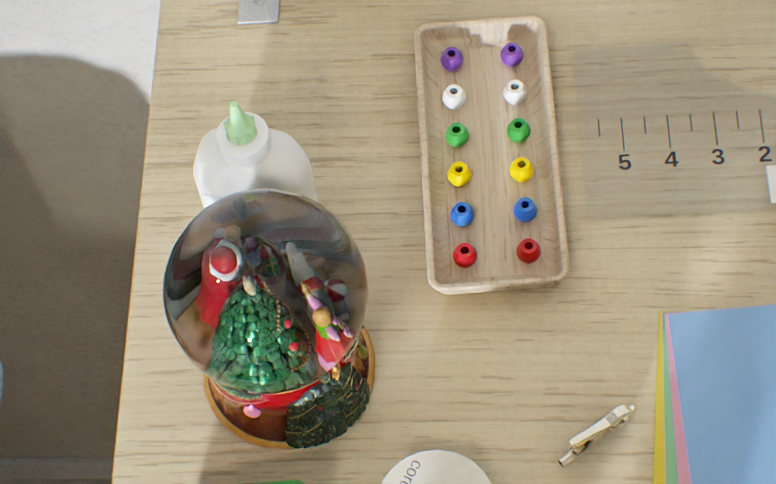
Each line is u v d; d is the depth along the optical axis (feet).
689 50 3.571
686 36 3.585
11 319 5.231
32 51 4.056
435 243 3.382
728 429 3.208
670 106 3.517
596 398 3.260
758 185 3.427
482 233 3.410
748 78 3.532
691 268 3.361
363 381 3.236
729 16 3.599
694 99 3.520
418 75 3.529
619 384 3.269
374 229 3.446
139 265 3.449
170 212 3.495
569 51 3.590
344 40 3.641
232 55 3.644
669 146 3.478
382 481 3.135
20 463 6.143
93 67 4.104
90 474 6.153
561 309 3.343
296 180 3.194
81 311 5.173
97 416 5.822
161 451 3.277
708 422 3.216
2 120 4.308
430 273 3.337
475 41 3.594
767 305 3.308
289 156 3.183
